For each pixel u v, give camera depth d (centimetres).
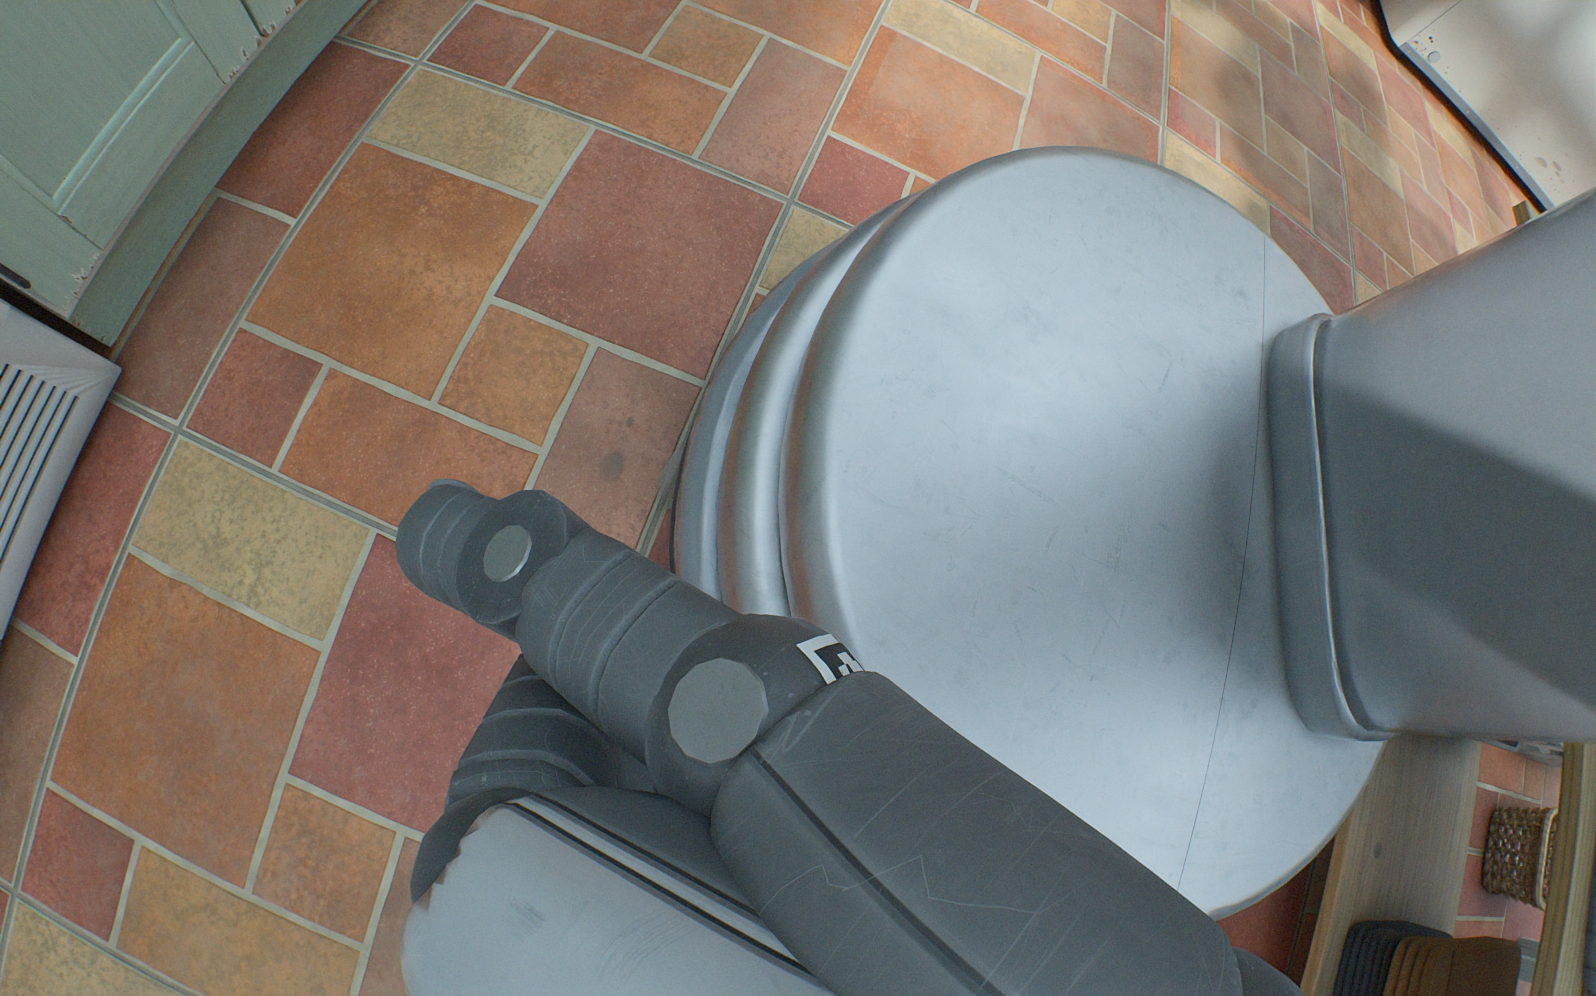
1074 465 34.6
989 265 35.9
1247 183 90.7
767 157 66.5
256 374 47.8
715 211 63.4
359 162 54.2
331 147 53.6
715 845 6.5
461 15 60.7
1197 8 100.8
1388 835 59.1
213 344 47.0
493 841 6.1
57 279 31.8
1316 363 37.6
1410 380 30.4
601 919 5.3
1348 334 35.6
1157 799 31.8
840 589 29.8
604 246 59.5
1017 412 34.3
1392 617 29.9
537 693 10.1
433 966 5.2
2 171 24.8
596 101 62.6
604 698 8.3
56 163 28.7
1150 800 31.7
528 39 62.0
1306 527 35.9
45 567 38.5
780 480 34.5
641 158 62.5
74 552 39.7
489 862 5.9
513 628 9.5
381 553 48.4
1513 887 71.3
